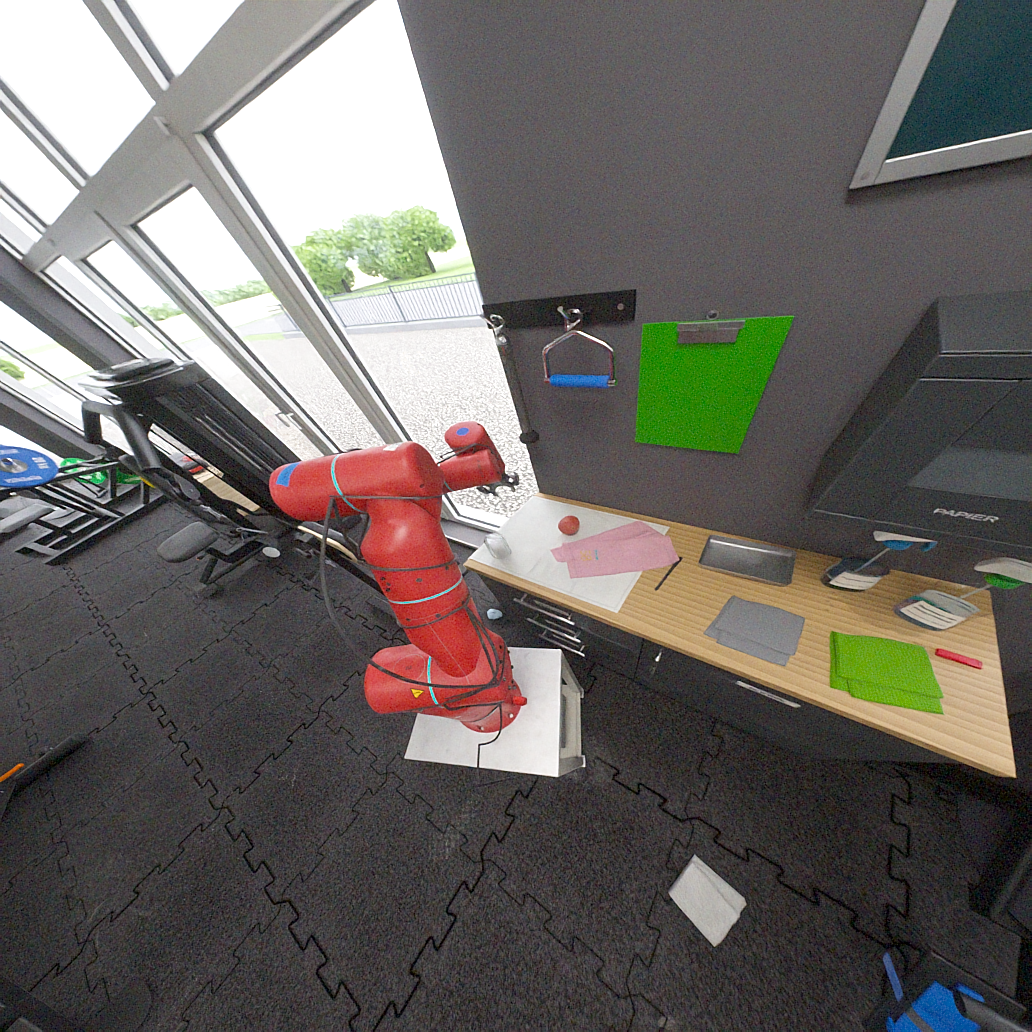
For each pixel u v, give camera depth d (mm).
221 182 1001
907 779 1122
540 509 1234
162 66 838
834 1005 853
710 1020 868
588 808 1213
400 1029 943
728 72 381
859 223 424
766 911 977
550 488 1255
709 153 435
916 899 946
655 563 966
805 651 729
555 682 815
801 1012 854
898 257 432
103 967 1140
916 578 801
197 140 925
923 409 382
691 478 895
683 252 527
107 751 1706
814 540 872
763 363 592
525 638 1745
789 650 731
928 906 934
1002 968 848
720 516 960
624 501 1111
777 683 694
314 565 2476
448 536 2375
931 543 630
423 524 413
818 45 345
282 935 1119
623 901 1040
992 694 620
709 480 872
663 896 1033
